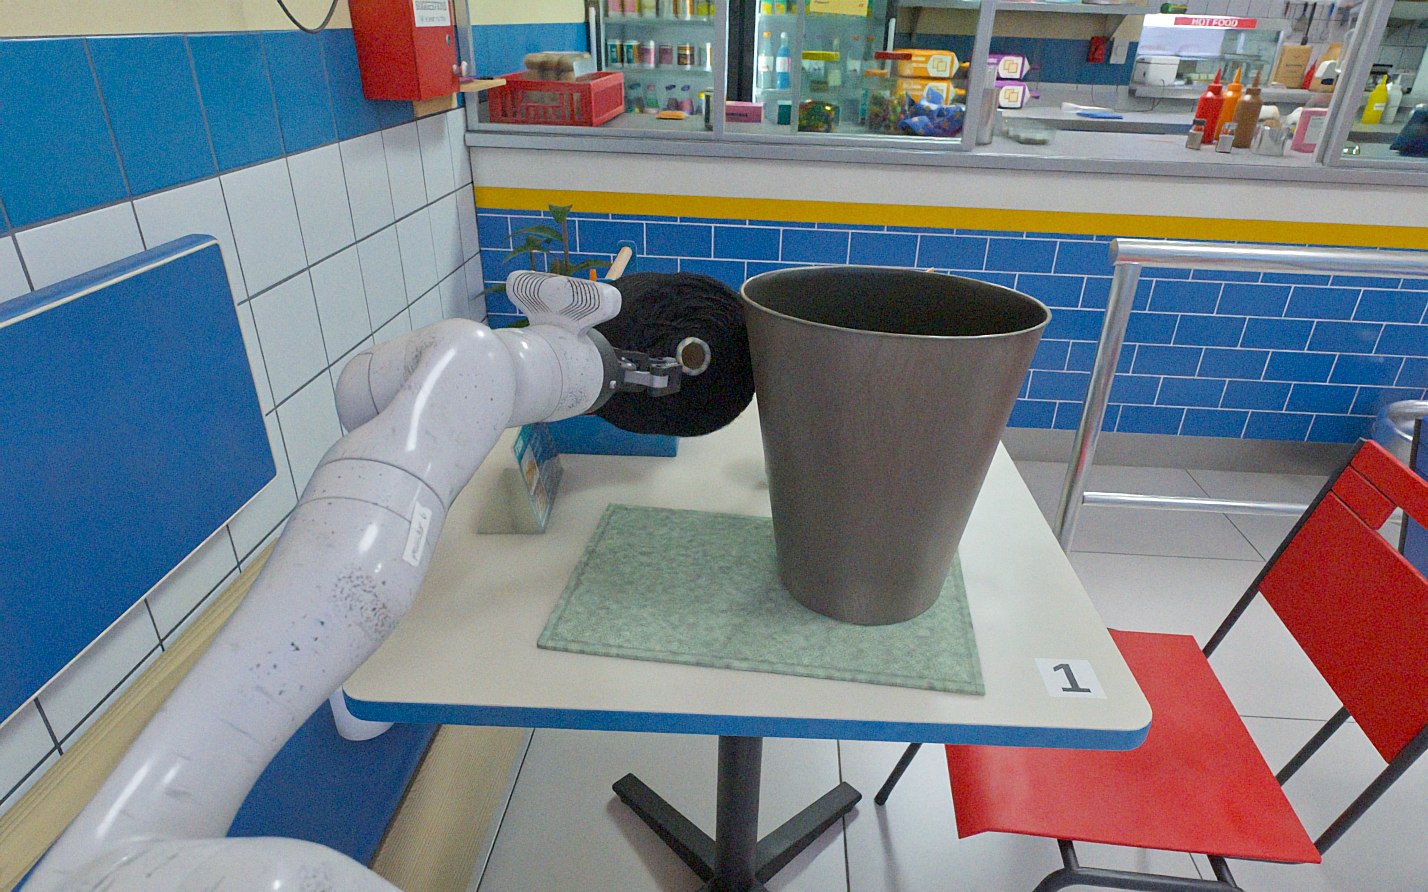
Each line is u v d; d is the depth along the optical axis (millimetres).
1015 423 2712
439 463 449
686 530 949
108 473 1069
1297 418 2661
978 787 1019
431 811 1140
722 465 1098
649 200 2439
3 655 933
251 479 1369
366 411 487
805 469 749
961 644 791
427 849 1132
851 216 2434
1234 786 1029
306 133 1580
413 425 444
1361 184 2334
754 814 1243
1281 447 2713
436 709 712
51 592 992
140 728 1124
